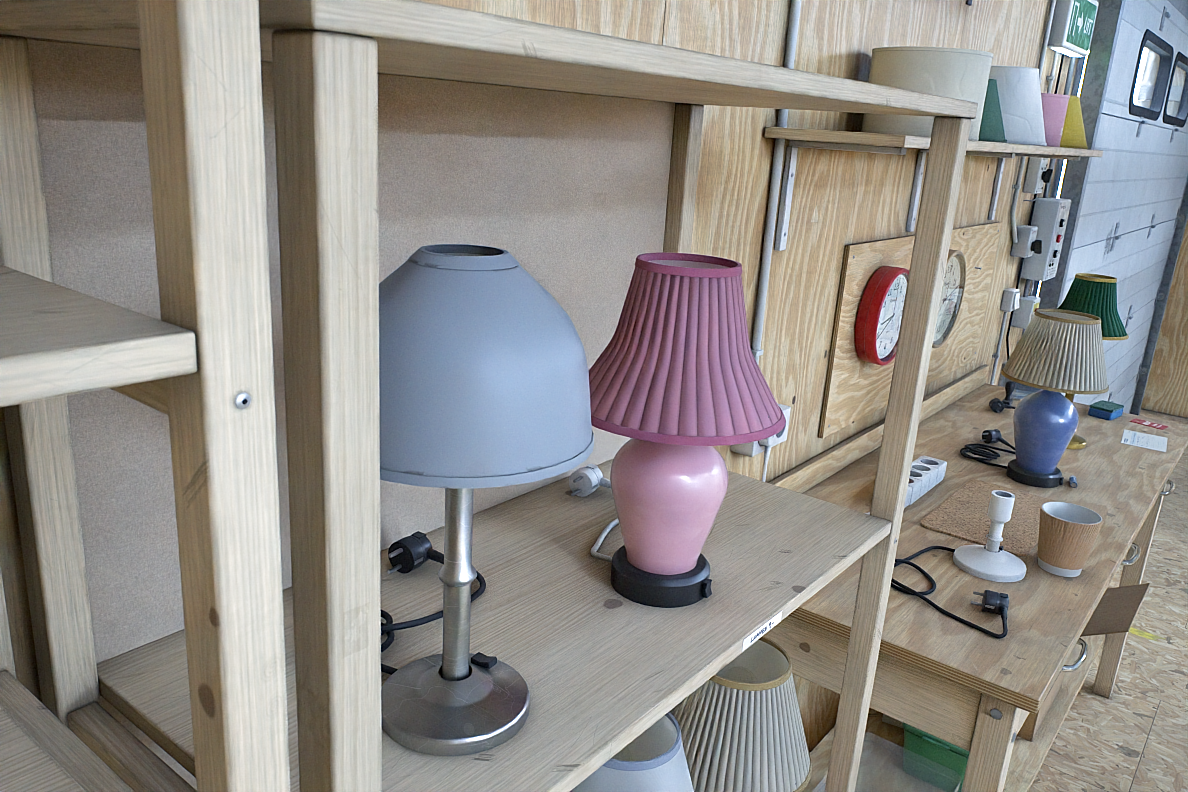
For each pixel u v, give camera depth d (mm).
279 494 903
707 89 745
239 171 375
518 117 1042
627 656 854
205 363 383
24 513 708
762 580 1015
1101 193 3594
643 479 906
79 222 701
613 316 1275
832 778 1329
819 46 1611
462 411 593
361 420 455
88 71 682
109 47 689
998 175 2602
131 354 359
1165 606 3468
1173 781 2498
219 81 360
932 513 1893
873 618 1239
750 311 1635
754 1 1414
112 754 711
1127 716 2773
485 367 595
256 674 440
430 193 966
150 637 828
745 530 1139
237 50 362
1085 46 2854
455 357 592
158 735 717
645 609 939
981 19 2226
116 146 709
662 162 1282
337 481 452
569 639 876
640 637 887
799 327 1812
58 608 729
